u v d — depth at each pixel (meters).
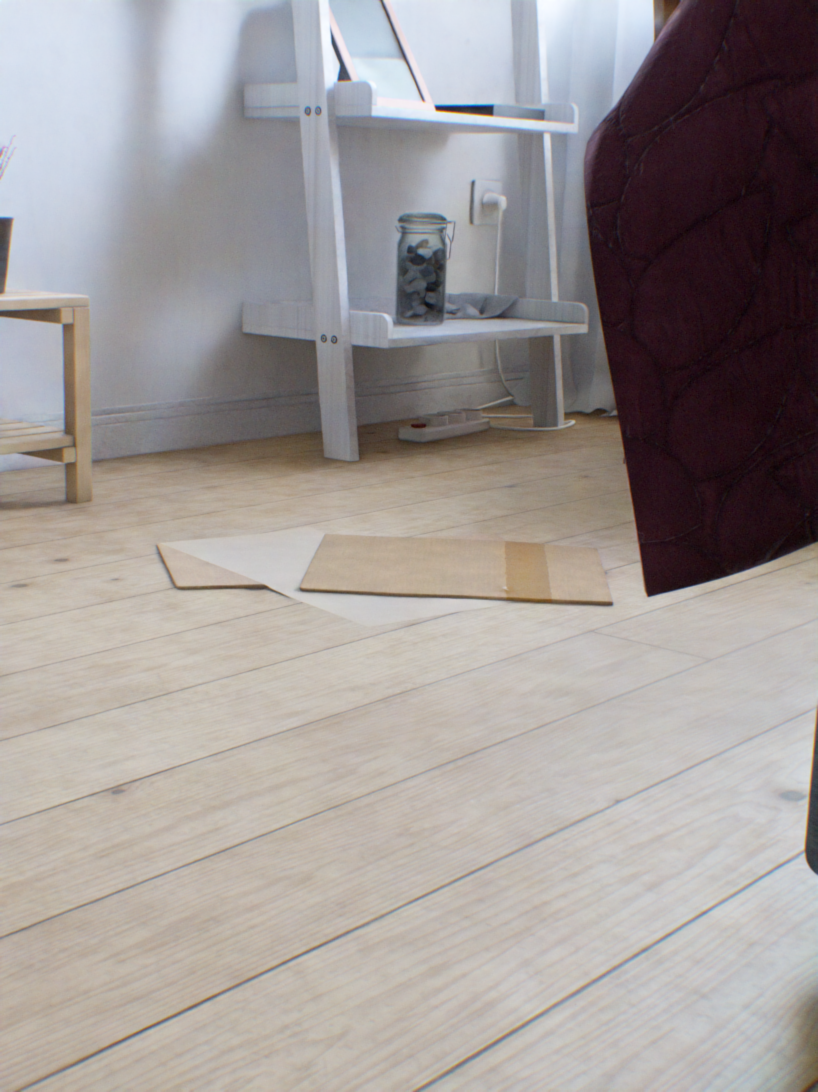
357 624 1.553
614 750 1.218
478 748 1.214
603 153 0.772
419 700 1.325
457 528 2.016
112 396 2.458
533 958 0.881
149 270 2.473
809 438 0.777
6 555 1.797
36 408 2.354
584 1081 0.759
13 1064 0.759
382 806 1.093
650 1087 0.756
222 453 2.536
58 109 2.297
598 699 1.342
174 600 1.623
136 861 0.992
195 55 2.473
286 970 0.859
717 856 1.026
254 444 2.635
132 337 2.469
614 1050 0.788
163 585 1.683
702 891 0.973
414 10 2.835
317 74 2.420
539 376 2.922
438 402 3.045
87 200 2.362
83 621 1.534
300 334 2.552
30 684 1.336
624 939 0.907
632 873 0.996
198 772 1.146
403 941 0.896
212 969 0.857
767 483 0.777
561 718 1.290
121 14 2.354
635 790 1.137
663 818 1.087
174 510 2.076
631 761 1.195
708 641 1.530
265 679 1.369
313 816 1.072
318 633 1.517
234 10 2.518
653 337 0.754
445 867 0.997
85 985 0.836
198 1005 0.819
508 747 1.218
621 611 1.632
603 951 0.891
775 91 0.733
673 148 0.748
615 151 0.767
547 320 2.877
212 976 0.850
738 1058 0.784
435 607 1.622
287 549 1.847
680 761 1.198
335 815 1.075
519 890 0.967
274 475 2.353
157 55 2.417
